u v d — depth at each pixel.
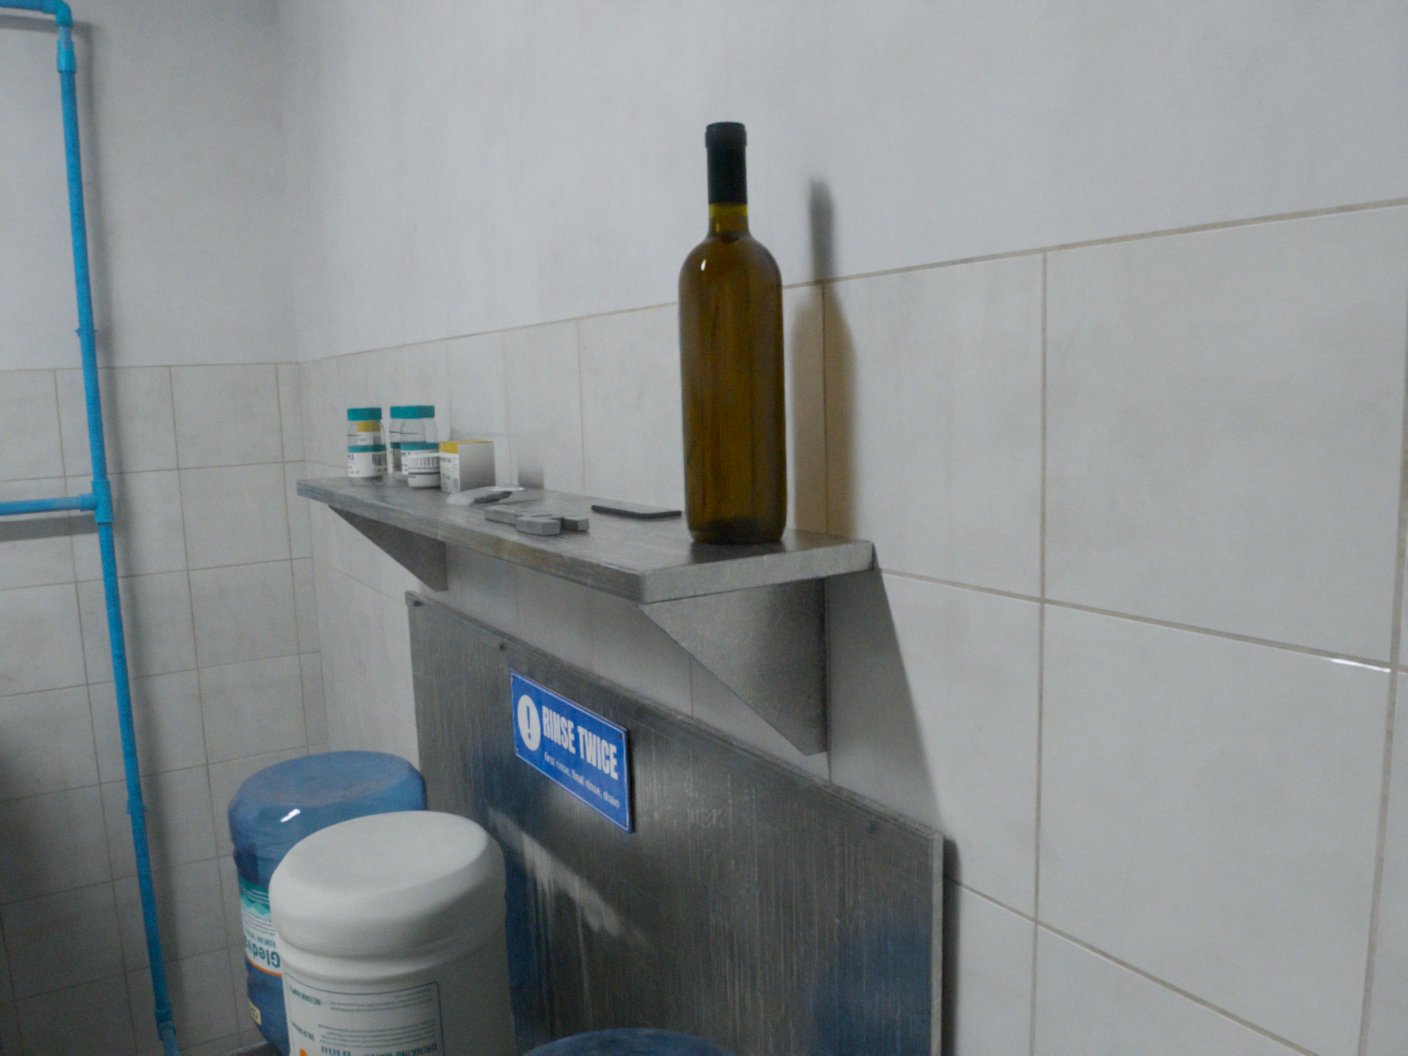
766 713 0.820
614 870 1.158
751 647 0.806
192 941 2.282
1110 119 0.585
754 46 0.848
